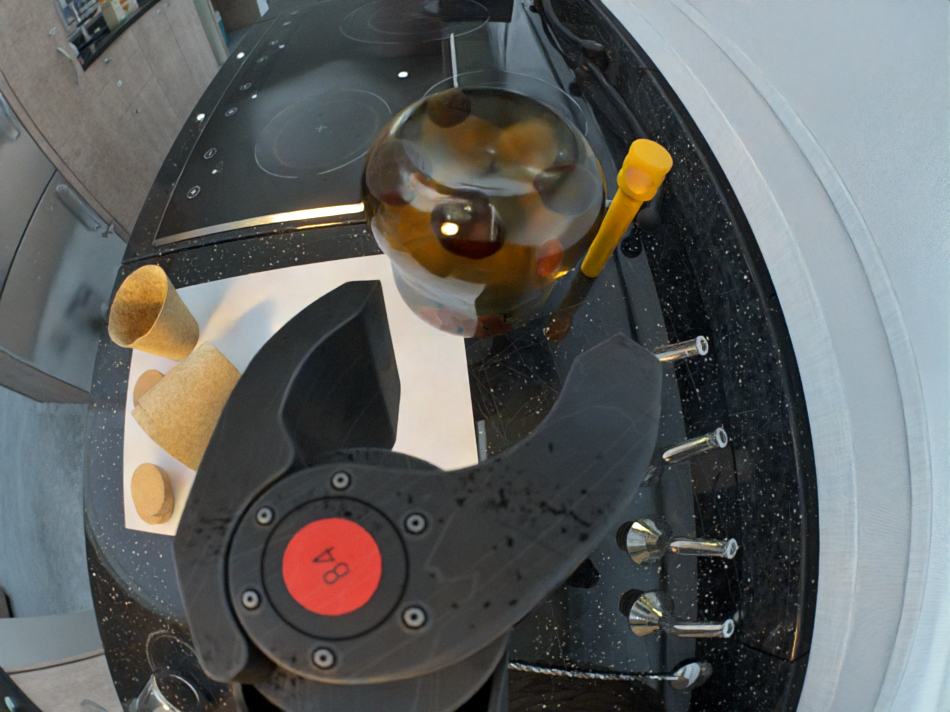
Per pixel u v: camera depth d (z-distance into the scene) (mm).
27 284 616
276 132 349
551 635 217
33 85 378
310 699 50
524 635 217
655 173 182
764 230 221
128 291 226
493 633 52
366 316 121
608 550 236
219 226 307
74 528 936
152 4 828
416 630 52
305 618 52
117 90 897
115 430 247
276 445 76
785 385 204
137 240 310
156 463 241
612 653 211
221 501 66
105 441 243
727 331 266
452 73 385
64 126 617
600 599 225
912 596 68
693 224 297
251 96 377
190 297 288
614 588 227
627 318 292
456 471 73
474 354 279
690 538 141
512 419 265
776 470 206
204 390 220
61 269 773
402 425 261
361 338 120
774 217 207
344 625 52
